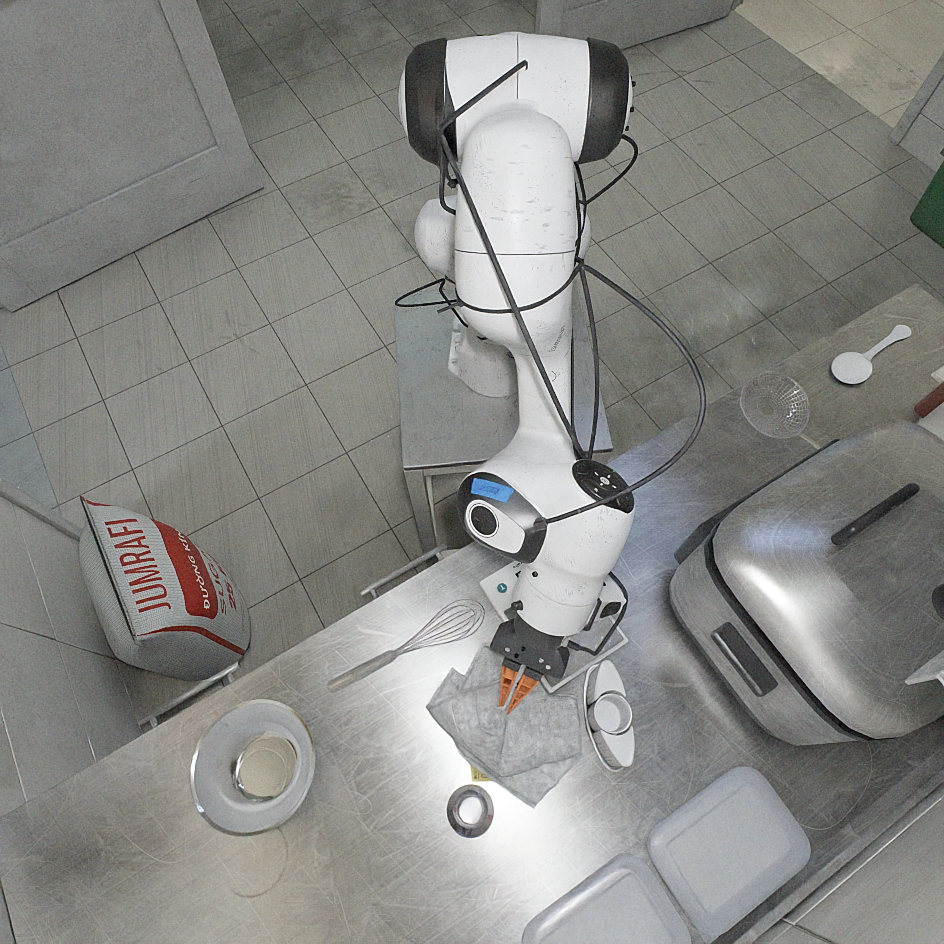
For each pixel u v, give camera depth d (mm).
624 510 608
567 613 660
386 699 913
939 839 724
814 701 705
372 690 918
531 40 563
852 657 674
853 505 745
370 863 826
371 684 922
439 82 557
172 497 1977
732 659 769
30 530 1558
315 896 811
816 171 2578
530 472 643
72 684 1368
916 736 887
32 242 2153
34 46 1785
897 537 727
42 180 2046
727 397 1127
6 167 1957
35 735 1154
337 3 3102
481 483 647
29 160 1982
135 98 2040
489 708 823
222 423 2090
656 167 2594
